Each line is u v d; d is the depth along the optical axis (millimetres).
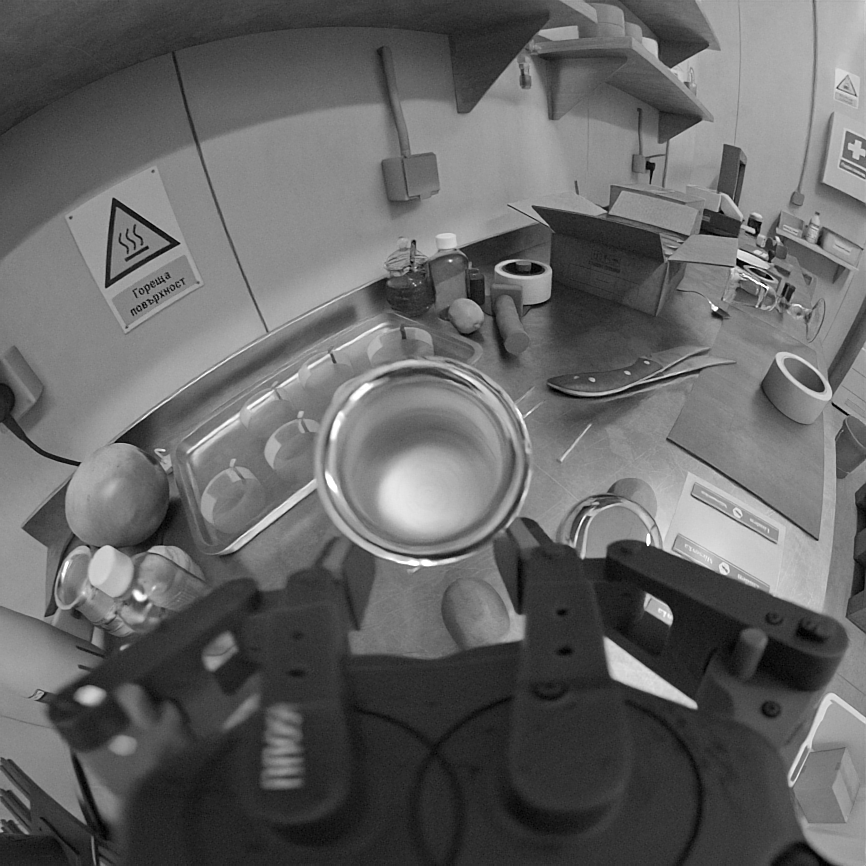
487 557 262
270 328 467
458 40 334
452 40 335
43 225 164
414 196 453
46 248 181
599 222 396
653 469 295
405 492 181
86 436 317
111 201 214
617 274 494
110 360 309
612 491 248
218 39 168
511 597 92
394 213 501
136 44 97
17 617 112
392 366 110
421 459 187
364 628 231
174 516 318
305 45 239
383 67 322
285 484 330
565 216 429
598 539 173
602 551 168
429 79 374
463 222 607
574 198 648
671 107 721
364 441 153
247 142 290
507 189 629
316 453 99
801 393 274
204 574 267
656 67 362
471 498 180
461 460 186
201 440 391
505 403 106
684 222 552
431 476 184
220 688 54
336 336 485
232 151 286
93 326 272
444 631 225
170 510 324
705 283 587
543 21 239
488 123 496
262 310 443
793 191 976
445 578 254
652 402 356
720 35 608
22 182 115
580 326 479
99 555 138
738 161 846
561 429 345
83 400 297
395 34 288
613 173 866
